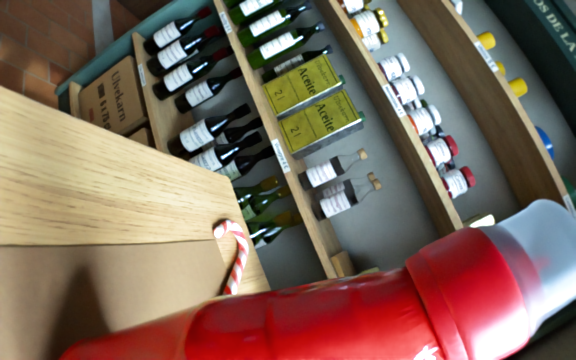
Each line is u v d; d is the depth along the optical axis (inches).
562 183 27.86
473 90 39.13
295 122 40.55
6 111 6.08
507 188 40.21
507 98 31.42
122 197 9.18
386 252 43.22
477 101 39.48
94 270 6.92
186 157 46.73
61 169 7.27
